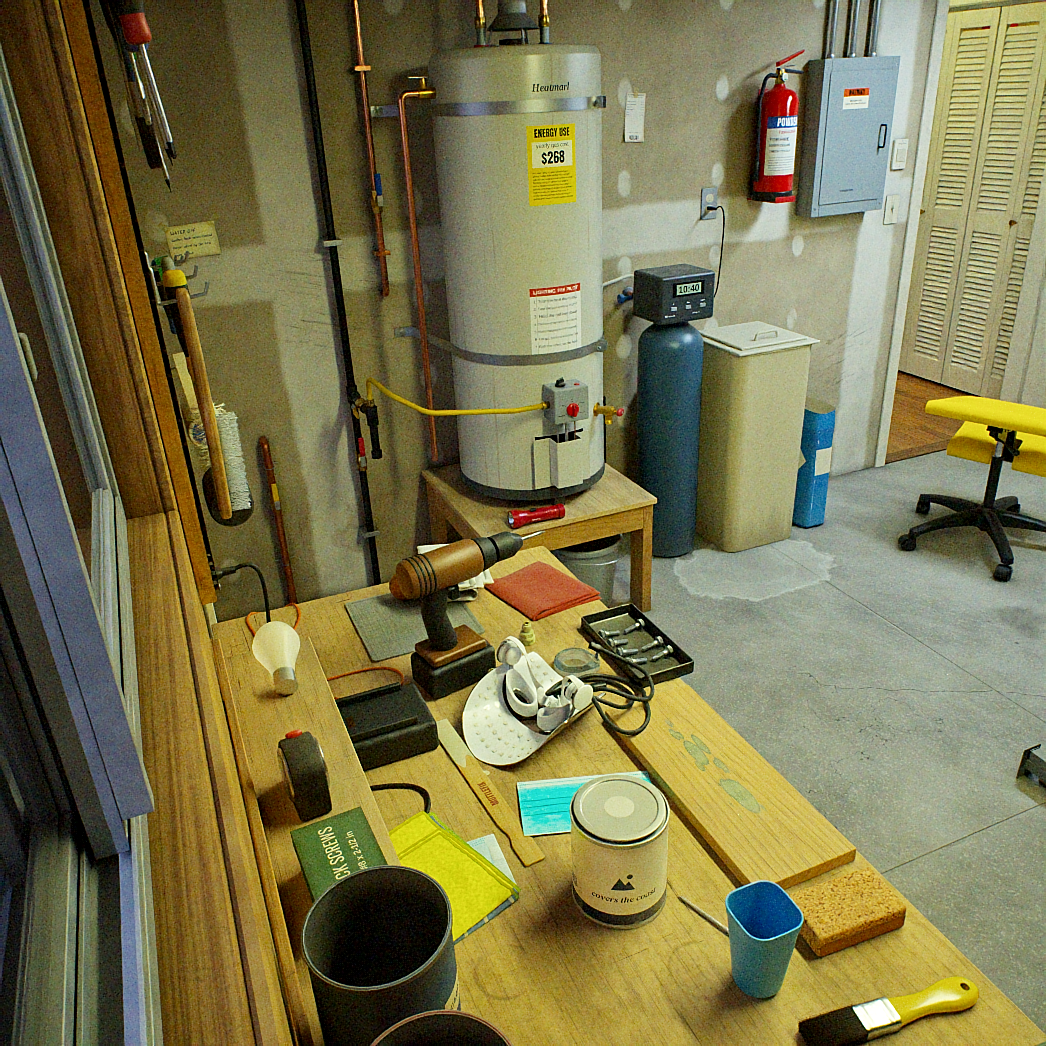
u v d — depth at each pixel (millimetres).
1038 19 4426
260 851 798
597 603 1600
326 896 628
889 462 4417
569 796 1162
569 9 2987
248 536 3253
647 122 3246
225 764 573
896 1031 862
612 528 3065
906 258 3946
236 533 3230
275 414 3120
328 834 790
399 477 3400
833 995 899
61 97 764
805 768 2497
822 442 3652
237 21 2628
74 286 822
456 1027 544
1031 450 3473
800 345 3351
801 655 2984
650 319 3239
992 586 3326
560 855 1079
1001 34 4619
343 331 3030
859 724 2655
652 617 3238
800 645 3037
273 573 3347
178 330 1078
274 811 885
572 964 944
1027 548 3576
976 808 2334
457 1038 548
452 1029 545
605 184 3274
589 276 2775
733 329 3534
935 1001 874
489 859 1075
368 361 3178
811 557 3588
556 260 2676
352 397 3086
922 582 3375
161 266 1166
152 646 701
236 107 2713
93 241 815
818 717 2692
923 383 5516
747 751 1204
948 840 2241
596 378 2951
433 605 1323
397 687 1306
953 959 929
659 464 3458
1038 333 4437
